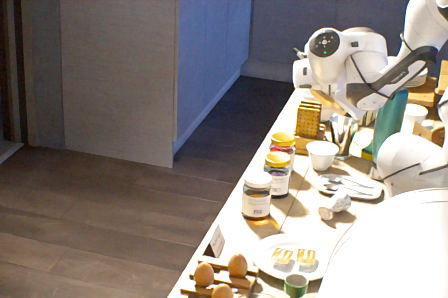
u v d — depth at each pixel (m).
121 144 3.948
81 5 3.709
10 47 3.881
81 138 4.002
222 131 4.333
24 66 3.892
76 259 3.170
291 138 2.160
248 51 4.970
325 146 2.248
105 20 3.705
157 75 3.742
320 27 4.777
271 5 4.809
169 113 3.803
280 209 2.019
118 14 3.674
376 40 1.784
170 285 3.045
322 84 1.880
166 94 3.768
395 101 2.078
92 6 3.695
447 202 1.178
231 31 4.507
